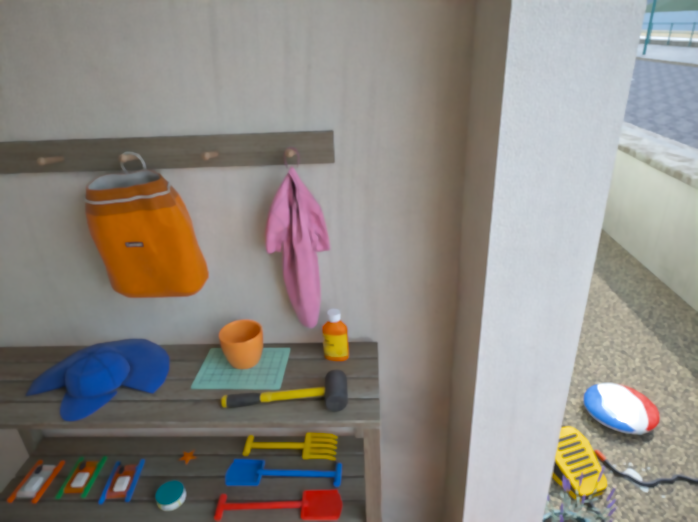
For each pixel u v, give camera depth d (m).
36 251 1.373
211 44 1.120
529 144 0.899
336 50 1.116
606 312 3.101
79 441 1.631
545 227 0.970
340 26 1.094
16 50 1.140
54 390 1.295
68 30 1.117
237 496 1.413
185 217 1.200
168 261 1.233
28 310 1.463
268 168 1.244
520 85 0.855
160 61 1.140
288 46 1.116
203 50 1.126
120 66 1.148
